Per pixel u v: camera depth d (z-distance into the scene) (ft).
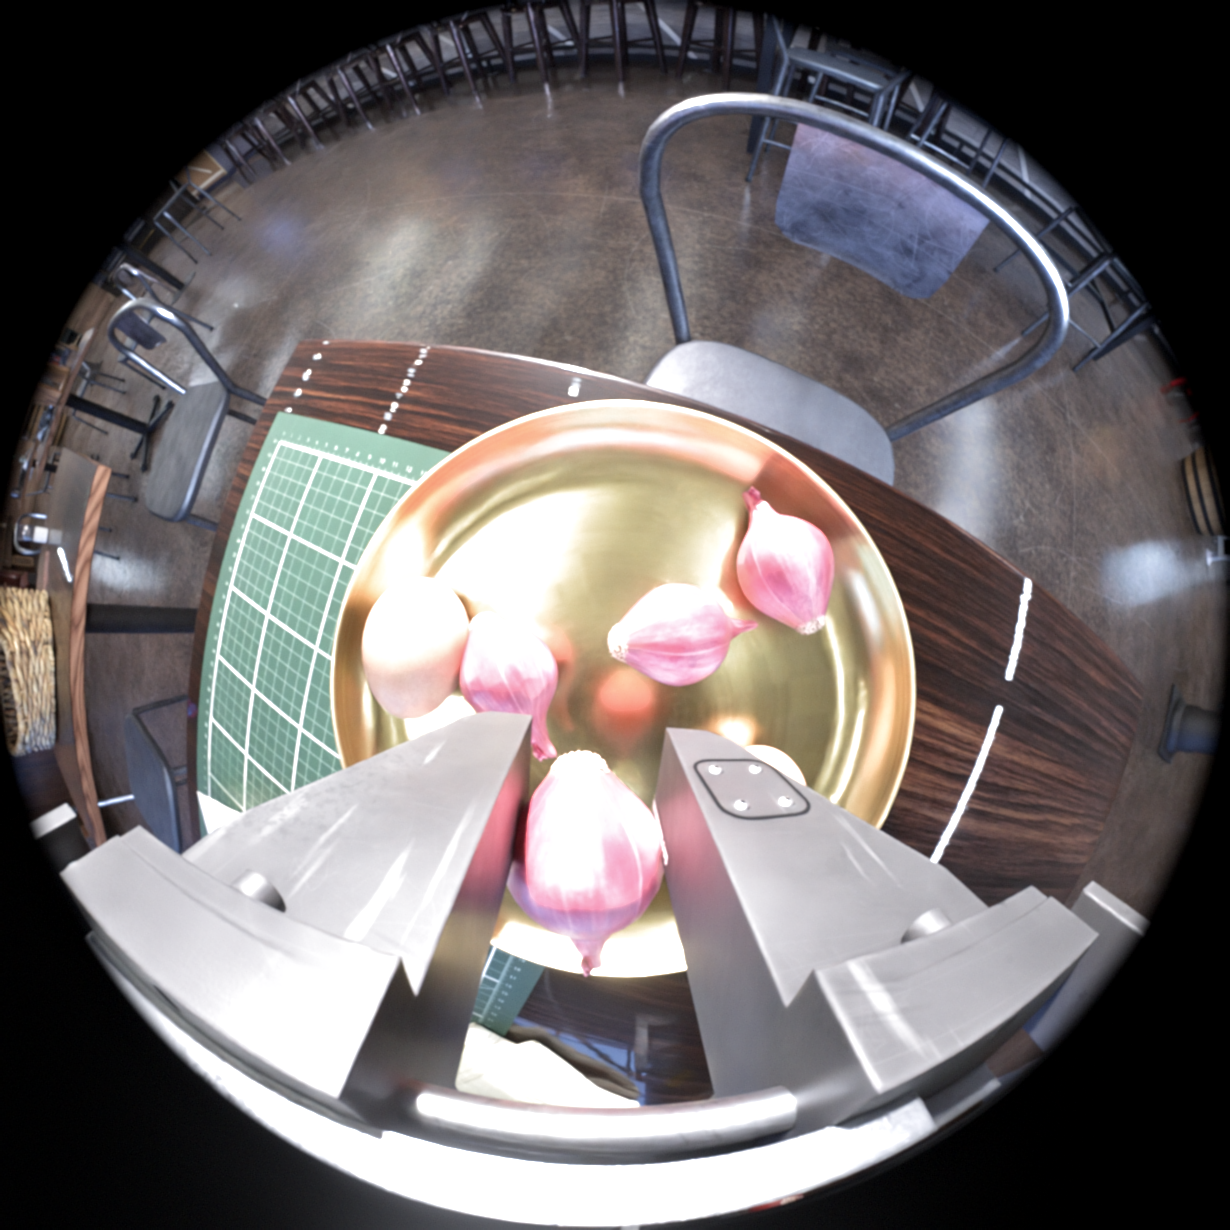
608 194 3.204
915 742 0.512
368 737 0.533
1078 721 0.469
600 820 0.238
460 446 0.583
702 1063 0.513
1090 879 2.326
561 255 3.206
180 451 1.910
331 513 0.591
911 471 2.881
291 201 3.914
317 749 0.582
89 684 4.041
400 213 3.471
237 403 3.558
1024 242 0.388
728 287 3.056
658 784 0.303
